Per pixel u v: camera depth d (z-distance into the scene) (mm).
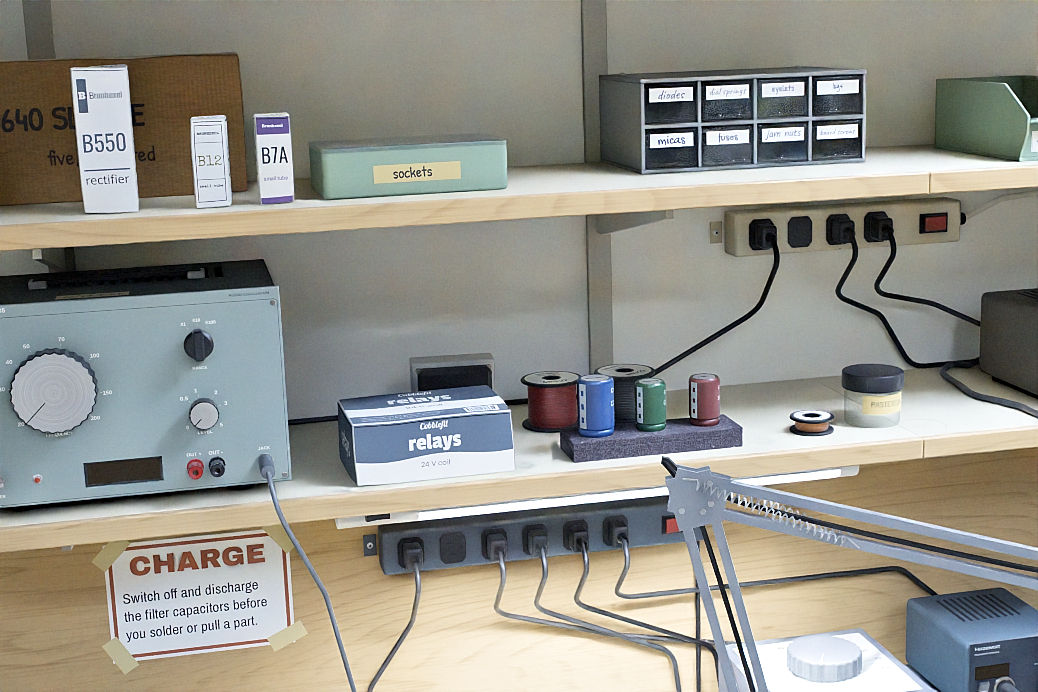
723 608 1729
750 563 1726
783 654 1662
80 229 1252
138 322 1301
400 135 1568
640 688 1725
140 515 1313
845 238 1634
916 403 1598
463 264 1610
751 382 1712
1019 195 1723
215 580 1587
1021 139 1469
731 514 1312
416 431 1374
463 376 1514
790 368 1719
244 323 1322
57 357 1270
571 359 1659
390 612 1639
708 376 1465
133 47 1492
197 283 1357
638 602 1704
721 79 1468
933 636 1657
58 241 1250
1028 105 1642
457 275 1611
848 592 1762
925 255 1729
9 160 1377
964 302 1752
